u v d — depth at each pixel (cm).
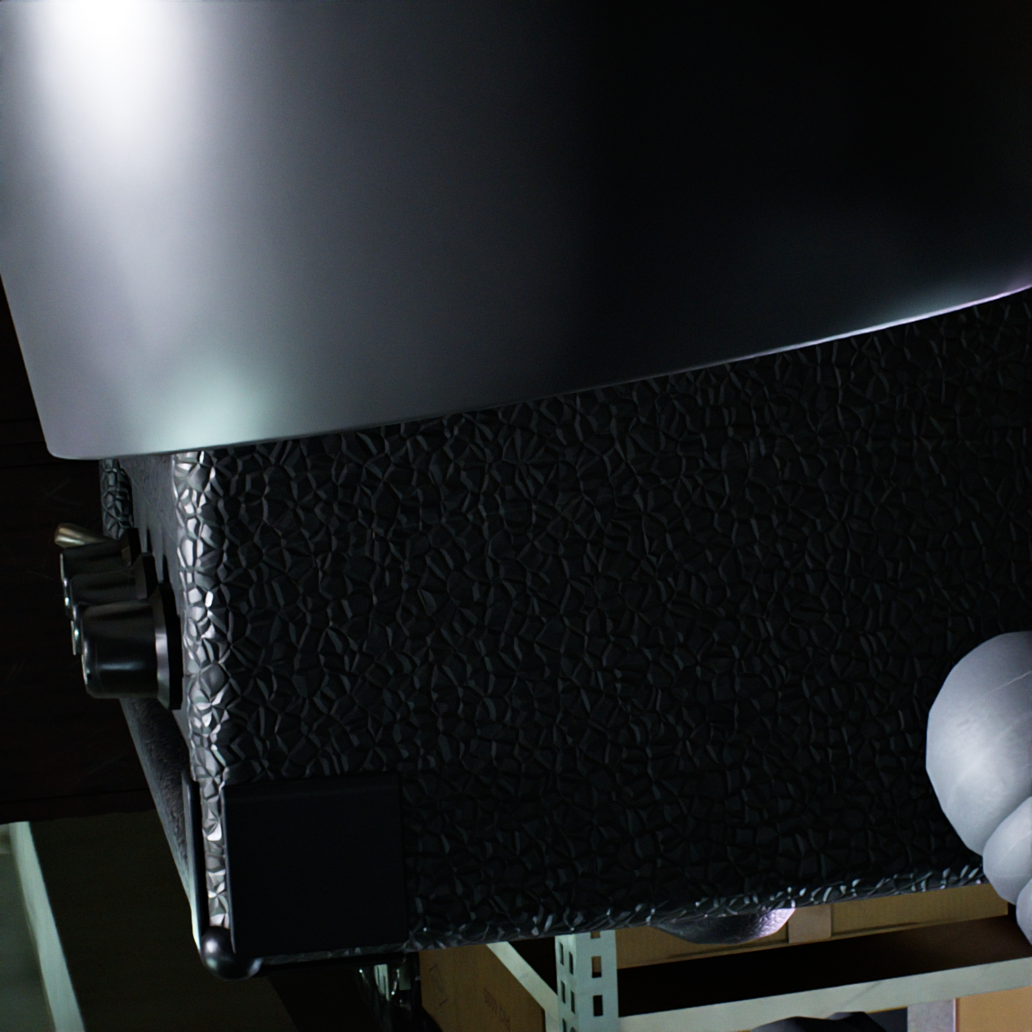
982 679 13.0
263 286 12.9
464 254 12.5
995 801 12.8
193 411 13.5
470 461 30.1
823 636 31.4
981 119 13.1
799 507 31.1
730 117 12.4
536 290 12.6
